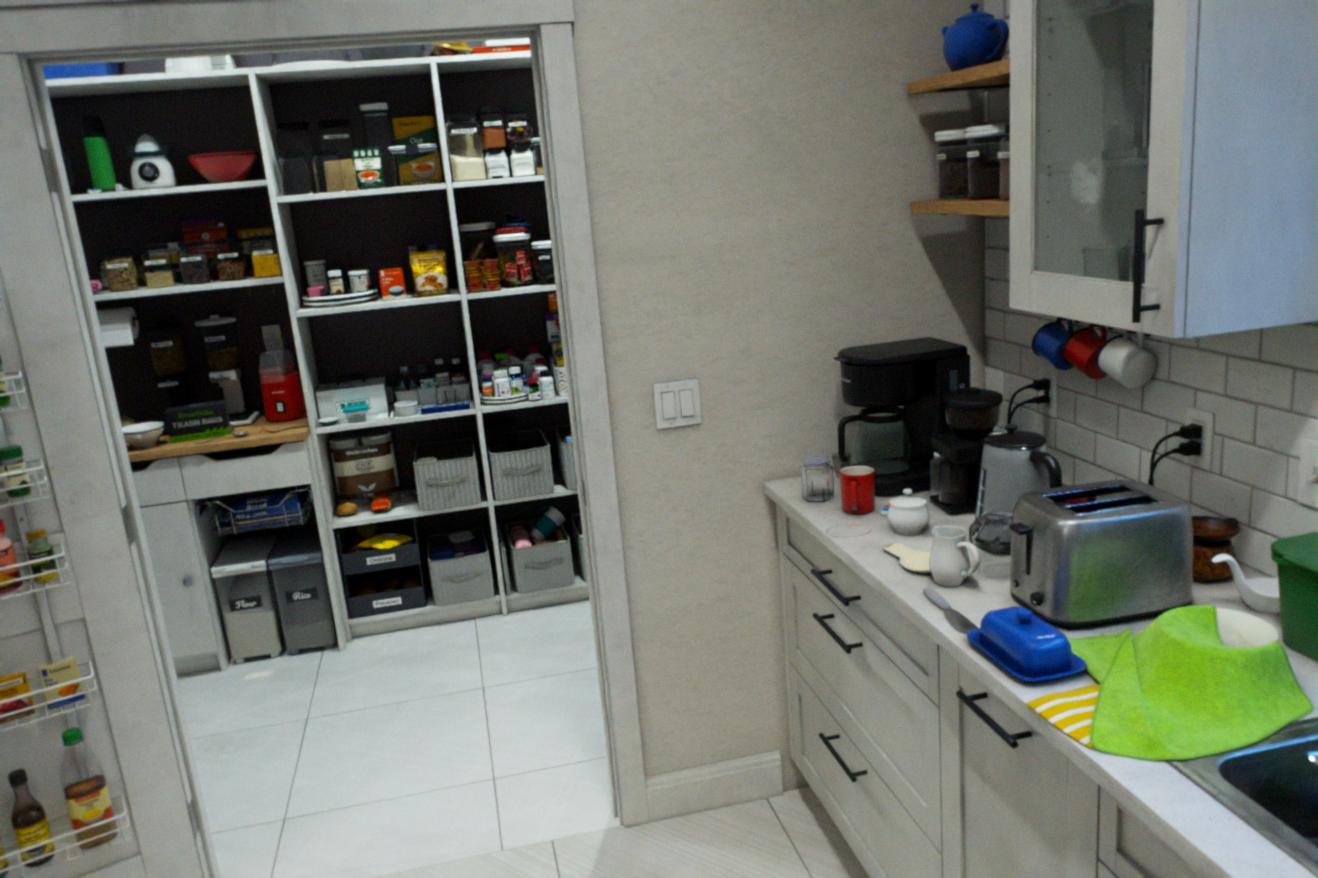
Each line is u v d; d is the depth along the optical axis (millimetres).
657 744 2773
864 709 2264
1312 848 1144
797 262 2552
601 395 2505
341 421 4019
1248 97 1477
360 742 3355
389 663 3910
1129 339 2091
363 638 4155
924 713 1930
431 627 4205
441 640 4073
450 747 3278
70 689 2232
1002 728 1569
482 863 2698
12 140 2072
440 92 4075
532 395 4073
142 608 2398
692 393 2564
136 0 2098
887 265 2606
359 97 4015
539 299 4343
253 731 3486
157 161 3717
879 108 2509
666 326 2517
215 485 3783
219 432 3847
